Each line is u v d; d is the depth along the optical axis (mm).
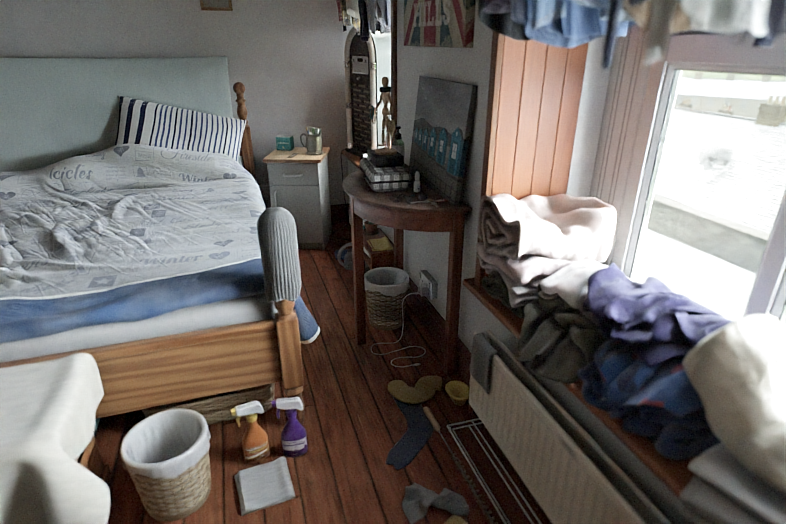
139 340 1517
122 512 1481
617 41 1558
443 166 1854
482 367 1610
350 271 2995
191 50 3049
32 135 2772
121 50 2939
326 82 3369
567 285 1403
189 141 2845
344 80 3400
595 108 1642
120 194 2570
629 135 1560
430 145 1963
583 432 1236
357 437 1752
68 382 1305
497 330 1726
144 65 2880
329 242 3422
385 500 1512
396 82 2381
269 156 3098
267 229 1449
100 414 1548
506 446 1540
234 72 3170
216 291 1561
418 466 1631
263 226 1454
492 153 1584
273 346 1647
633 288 1344
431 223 1793
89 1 2806
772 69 1150
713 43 1266
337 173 3640
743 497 891
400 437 1749
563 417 1307
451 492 1532
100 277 1668
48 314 1454
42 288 1593
